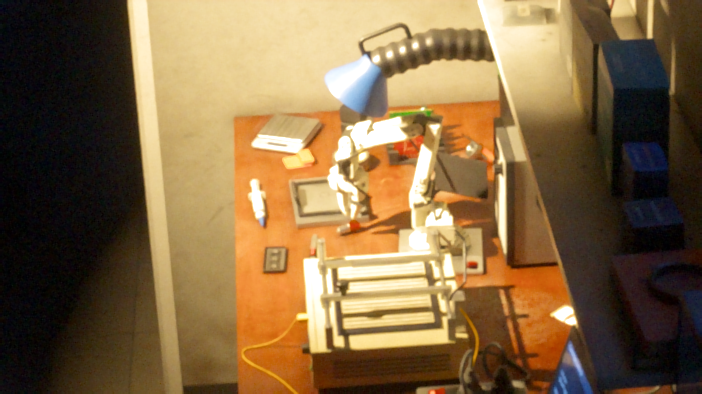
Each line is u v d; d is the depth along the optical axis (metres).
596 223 2.668
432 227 3.502
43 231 5.195
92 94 5.950
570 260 2.580
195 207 4.164
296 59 4.050
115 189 5.401
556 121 2.949
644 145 2.662
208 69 4.038
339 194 3.595
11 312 4.831
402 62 3.408
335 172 3.562
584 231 2.649
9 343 4.704
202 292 4.250
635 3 3.298
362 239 3.613
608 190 2.751
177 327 4.279
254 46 4.028
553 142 2.887
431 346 3.150
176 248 4.199
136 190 5.394
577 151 2.860
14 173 5.495
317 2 4.004
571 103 3.003
